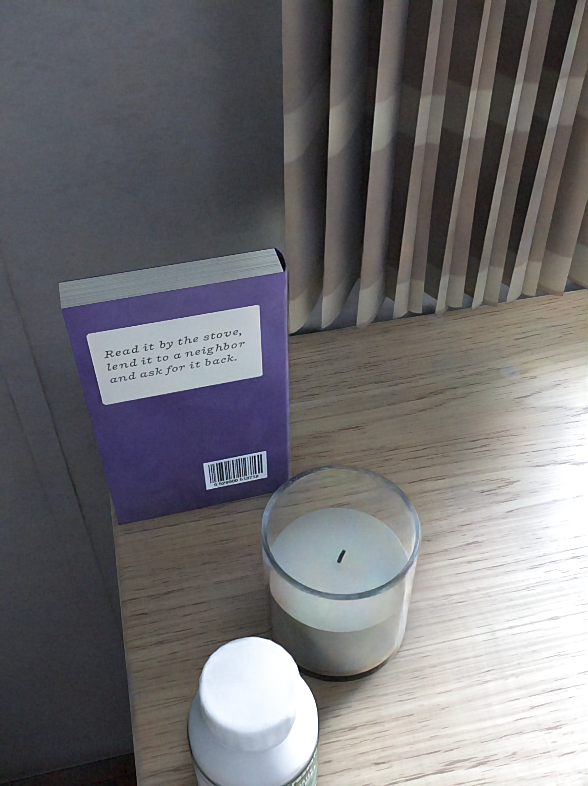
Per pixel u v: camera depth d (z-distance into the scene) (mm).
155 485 521
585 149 494
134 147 532
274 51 509
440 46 426
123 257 588
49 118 508
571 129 477
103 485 754
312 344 652
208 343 449
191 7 481
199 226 584
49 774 1139
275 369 476
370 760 440
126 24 479
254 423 503
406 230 502
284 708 351
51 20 469
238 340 453
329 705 460
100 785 1128
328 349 648
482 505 548
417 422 597
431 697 462
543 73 466
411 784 432
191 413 484
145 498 527
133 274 428
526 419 598
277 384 485
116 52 489
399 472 567
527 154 502
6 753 1076
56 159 527
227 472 529
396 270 539
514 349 646
